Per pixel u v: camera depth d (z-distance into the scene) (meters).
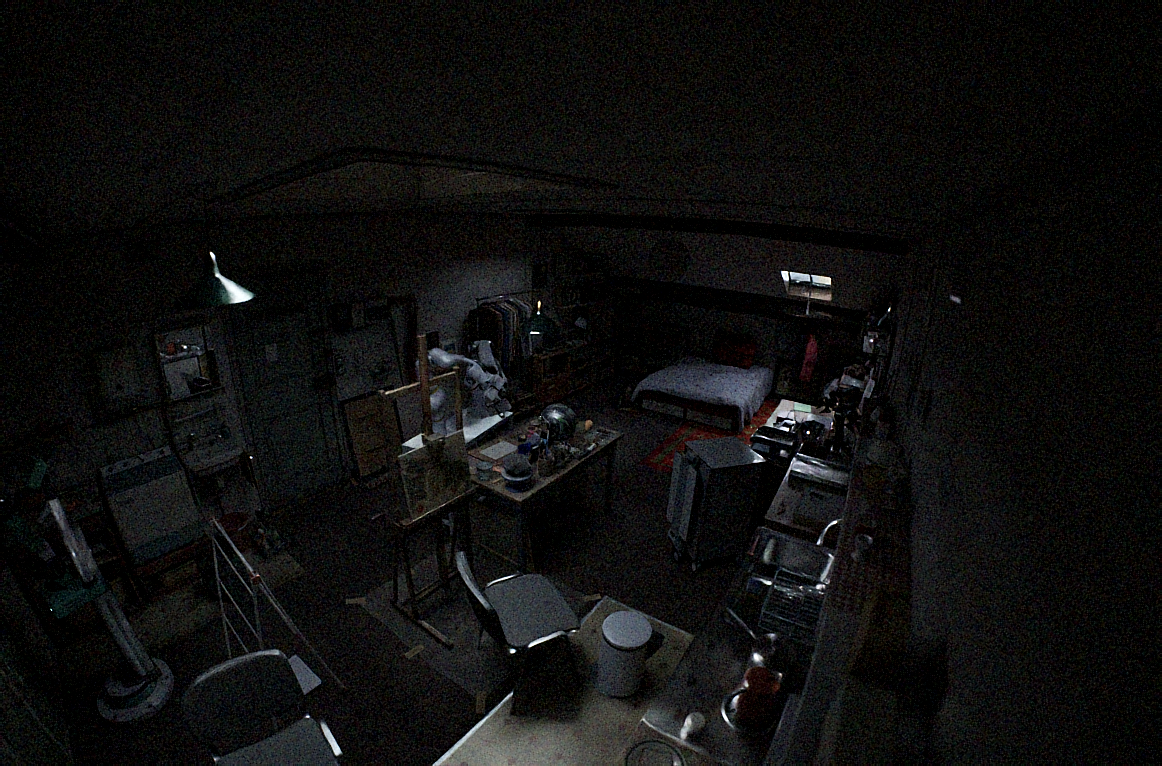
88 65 0.291
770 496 3.638
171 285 2.727
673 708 1.367
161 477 2.563
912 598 0.973
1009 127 0.429
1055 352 0.487
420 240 4.526
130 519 2.397
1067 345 0.451
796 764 0.548
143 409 2.703
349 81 0.510
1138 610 0.222
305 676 2.250
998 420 0.691
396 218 4.226
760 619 1.697
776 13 0.315
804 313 5.904
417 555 3.426
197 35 0.304
